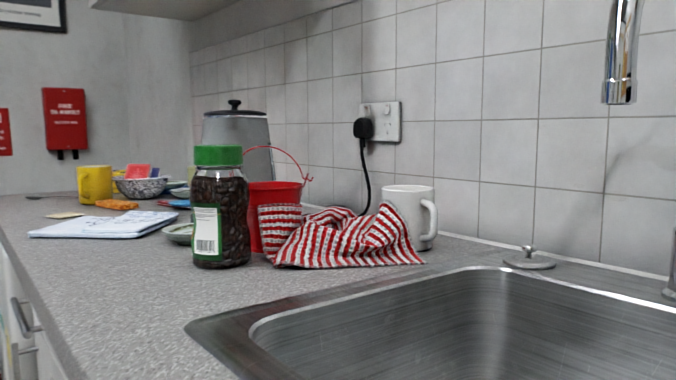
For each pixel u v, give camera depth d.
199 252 0.682
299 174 1.266
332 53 1.120
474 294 0.687
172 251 0.788
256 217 0.763
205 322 0.490
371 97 1.030
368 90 1.035
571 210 0.716
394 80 0.974
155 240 0.867
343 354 0.563
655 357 0.535
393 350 0.608
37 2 2.157
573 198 0.712
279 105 1.315
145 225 0.902
